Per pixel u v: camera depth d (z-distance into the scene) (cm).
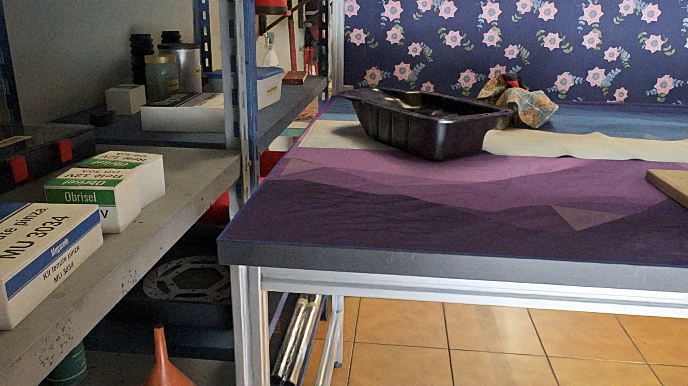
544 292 59.0
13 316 38.6
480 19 148.2
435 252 57.0
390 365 184.0
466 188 77.3
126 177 56.4
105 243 52.8
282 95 141.7
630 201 73.2
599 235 61.9
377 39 152.5
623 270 55.4
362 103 100.7
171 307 109.6
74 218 48.1
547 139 105.5
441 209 69.1
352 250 57.8
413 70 154.1
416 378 177.8
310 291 60.9
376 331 203.2
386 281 60.5
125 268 49.7
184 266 134.6
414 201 71.8
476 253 56.8
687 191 72.2
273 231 61.4
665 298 57.0
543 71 150.7
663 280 55.3
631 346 196.9
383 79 155.7
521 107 114.7
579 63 149.1
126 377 95.6
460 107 102.8
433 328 205.7
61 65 110.9
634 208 70.7
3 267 39.0
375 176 82.1
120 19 133.3
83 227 48.6
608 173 85.7
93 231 50.5
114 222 54.7
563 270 56.1
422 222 64.8
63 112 112.3
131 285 51.0
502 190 76.8
